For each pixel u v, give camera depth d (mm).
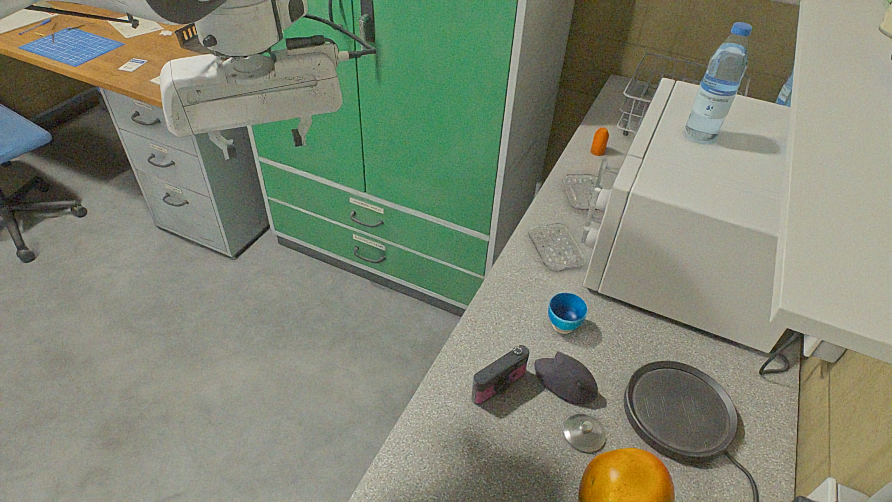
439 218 1956
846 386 844
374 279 2377
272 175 2218
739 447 934
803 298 491
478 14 1443
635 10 1749
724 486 885
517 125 1672
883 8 1005
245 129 2238
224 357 2093
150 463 1796
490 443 921
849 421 796
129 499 1714
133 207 2675
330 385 2025
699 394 985
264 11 583
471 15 1453
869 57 854
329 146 1978
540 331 1091
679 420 947
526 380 1010
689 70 1787
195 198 2264
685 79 1809
